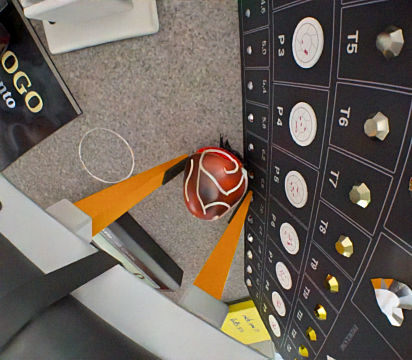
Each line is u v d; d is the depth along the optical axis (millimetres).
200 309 84
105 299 64
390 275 72
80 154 187
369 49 60
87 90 160
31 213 75
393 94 58
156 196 207
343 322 102
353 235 87
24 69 144
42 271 58
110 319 60
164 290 237
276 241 157
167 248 241
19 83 149
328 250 105
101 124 174
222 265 106
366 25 58
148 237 221
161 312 67
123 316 62
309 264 123
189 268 256
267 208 160
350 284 94
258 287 215
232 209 210
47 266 64
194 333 66
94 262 67
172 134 176
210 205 148
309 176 107
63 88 155
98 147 184
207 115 166
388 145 64
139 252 206
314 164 102
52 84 150
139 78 154
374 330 83
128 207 126
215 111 165
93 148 185
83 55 146
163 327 64
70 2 87
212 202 148
